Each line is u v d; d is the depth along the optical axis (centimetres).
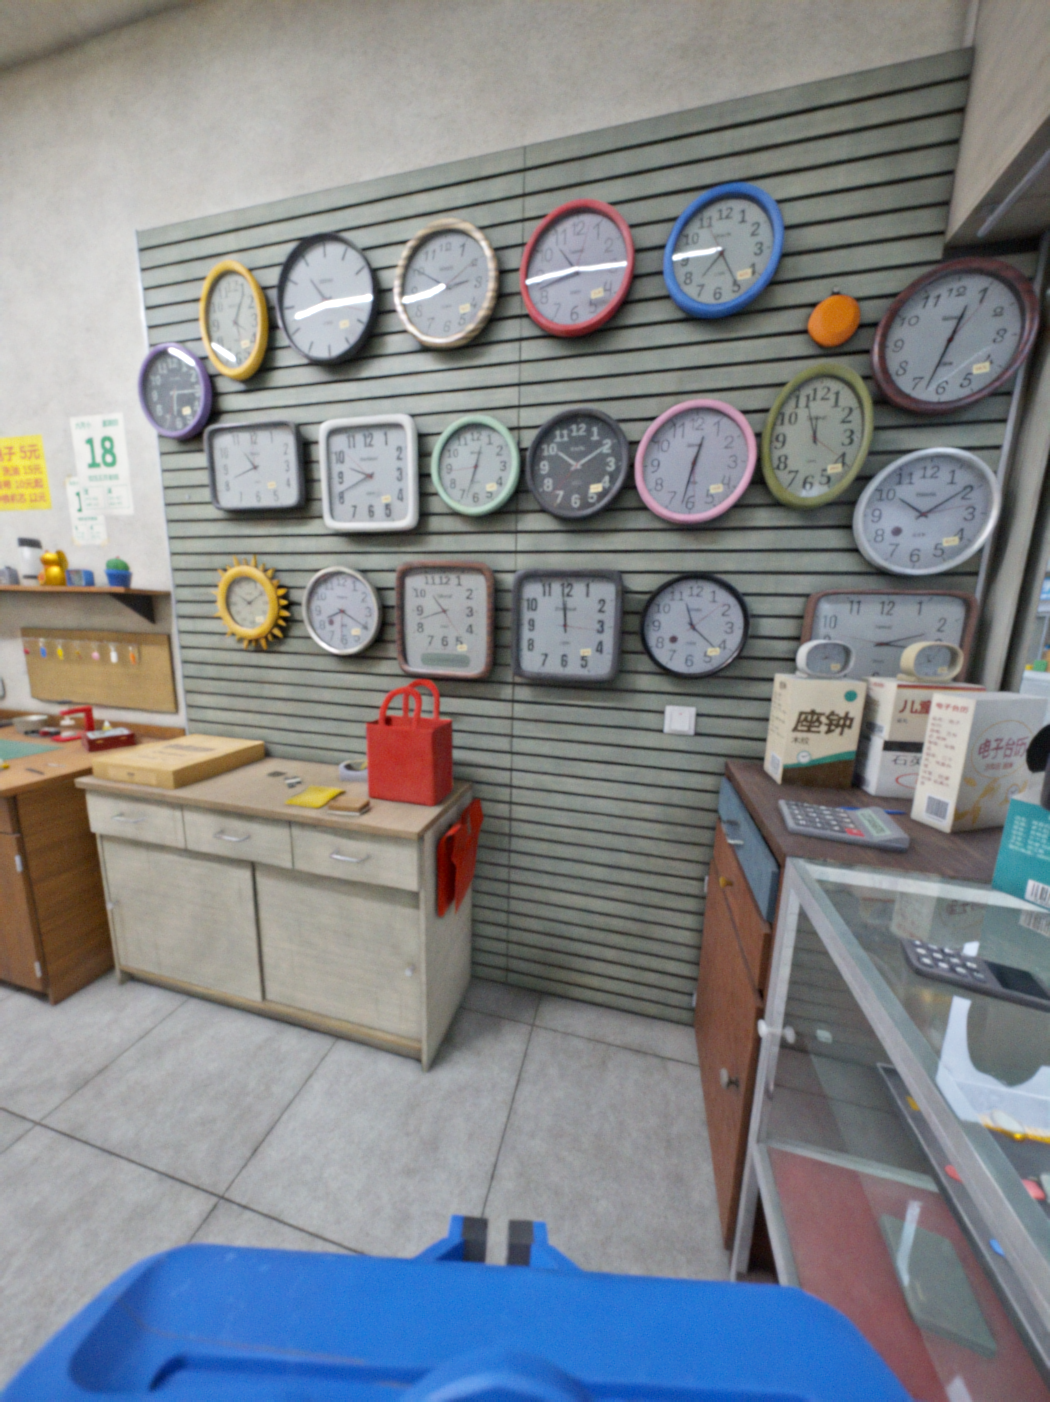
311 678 157.1
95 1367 8.5
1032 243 96.7
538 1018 146.2
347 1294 11.1
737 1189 86.4
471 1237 15.0
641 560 125.0
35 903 138.6
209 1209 96.9
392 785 128.1
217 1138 110.0
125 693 185.0
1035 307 93.7
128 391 163.4
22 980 143.6
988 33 90.1
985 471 99.9
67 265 161.1
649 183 110.7
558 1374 8.2
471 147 124.2
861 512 106.6
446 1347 10.0
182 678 170.8
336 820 116.6
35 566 175.8
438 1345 10.0
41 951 140.9
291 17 130.0
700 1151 110.5
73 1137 109.2
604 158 112.1
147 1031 137.3
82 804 148.6
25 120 155.9
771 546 116.8
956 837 81.9
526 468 123.6
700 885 135.6
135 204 151.0
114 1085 121.5
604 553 127.1
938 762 85.1
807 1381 9.9
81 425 170.6
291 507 143.3
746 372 112.1
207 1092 120.5
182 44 138.7
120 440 167.4
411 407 133.6
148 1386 8.6
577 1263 90.5
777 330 109.2
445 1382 7.9
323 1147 108.8
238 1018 142.7
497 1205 99.1
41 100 153.2
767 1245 86.5
